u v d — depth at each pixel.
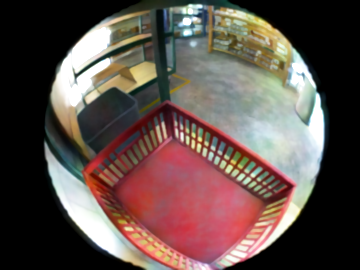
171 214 0.382
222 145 0.845
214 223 0.355
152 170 0.484
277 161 0.740
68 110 0.737
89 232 0.159
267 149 0.807
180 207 0.398
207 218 0.369
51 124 0.325
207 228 0.345
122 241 0.311
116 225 0.195
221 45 1.794
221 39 1.696
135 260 0.196
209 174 0.470
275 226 0.167
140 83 1.051
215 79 1.360
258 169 0.723
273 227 0.173
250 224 0.330
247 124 0.951
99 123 0.739
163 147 0.546
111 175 0.472
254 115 1.013
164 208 0.395
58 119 0.391
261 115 1.015
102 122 0.756
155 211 0.387
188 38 2.977
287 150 0.785
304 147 0.778
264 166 0.288
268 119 0.986
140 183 0.451
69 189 0.266
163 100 0.574
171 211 0.389
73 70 0.444
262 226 0.243
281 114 1.032
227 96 1.164
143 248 0.170
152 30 0.326
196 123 0.385
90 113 0.647
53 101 0.317
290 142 0.828
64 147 0.453
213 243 0.302
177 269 0.122
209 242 0.307
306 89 0.742
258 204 0.376
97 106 0.669
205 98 1.142
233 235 0.313
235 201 0.398
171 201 0.412
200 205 0.400
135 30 1.760
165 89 0.530
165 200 0.414
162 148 0.543
